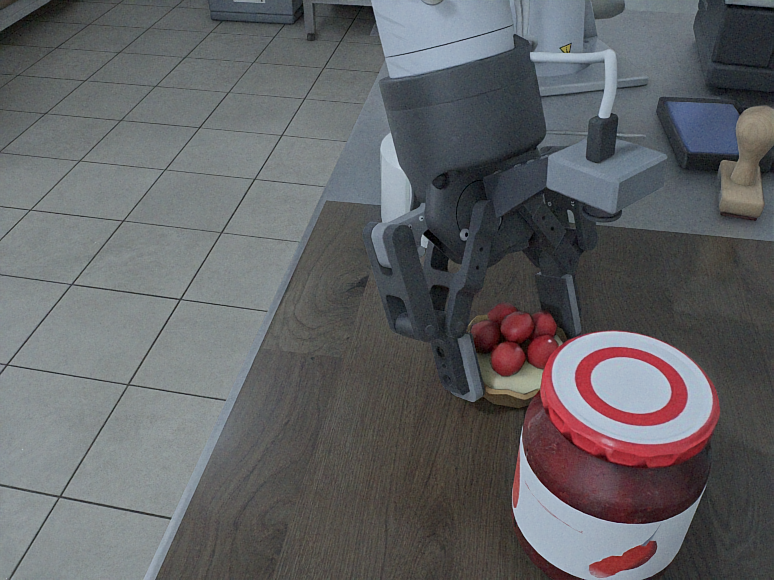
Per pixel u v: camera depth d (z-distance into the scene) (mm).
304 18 3227
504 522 355
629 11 932
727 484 371
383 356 444
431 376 431
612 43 846
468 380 387
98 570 1300
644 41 851
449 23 330
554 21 724
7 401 1614
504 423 403
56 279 1952
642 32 874
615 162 308
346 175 613
